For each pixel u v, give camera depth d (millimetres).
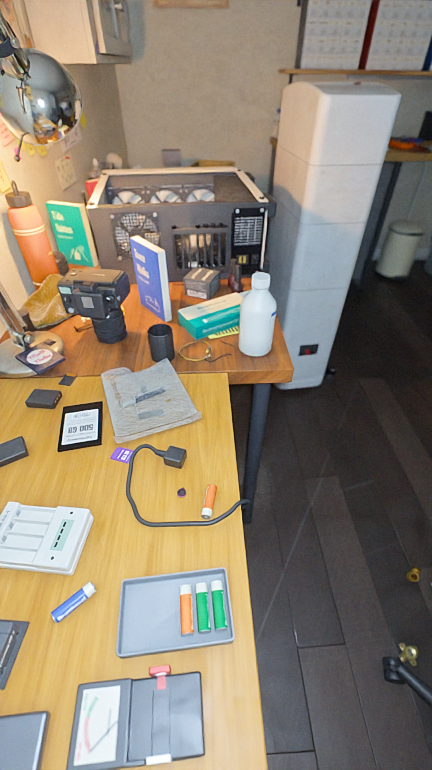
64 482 522
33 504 495
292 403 1694
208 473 535
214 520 463
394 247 2526
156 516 483
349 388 1775
